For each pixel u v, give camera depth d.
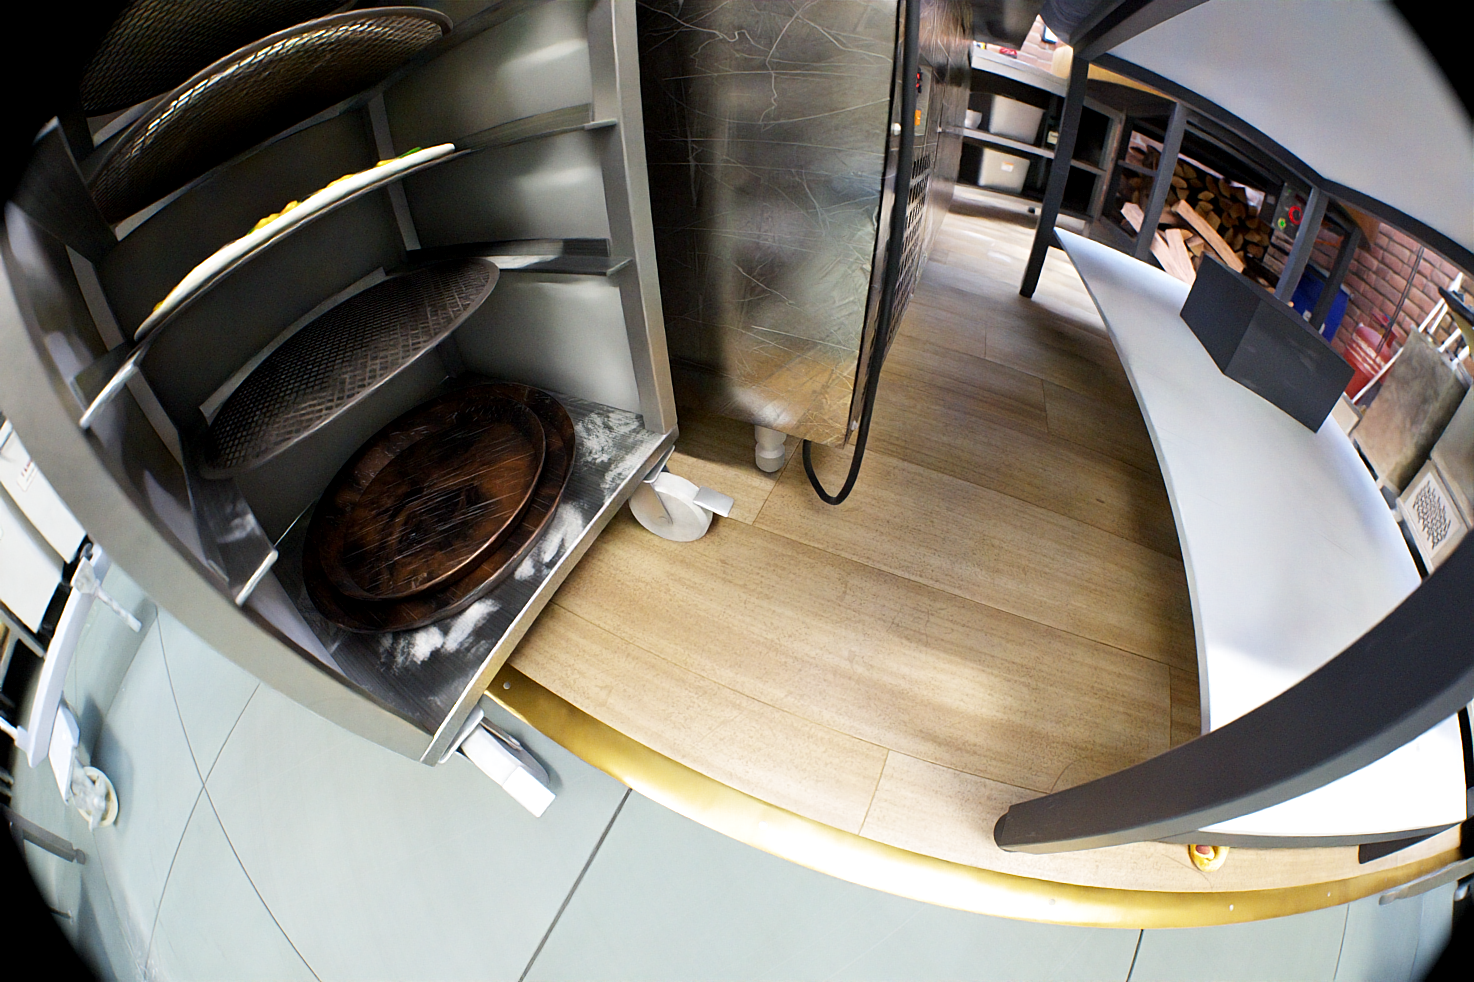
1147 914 0.236
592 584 0.519
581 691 0.434
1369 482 0.338
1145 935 0.222
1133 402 0.804
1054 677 0.434
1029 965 0.237
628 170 0.261
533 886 0.299
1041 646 0.460
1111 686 0.419
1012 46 0.915
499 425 0.463
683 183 0.330
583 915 0.287
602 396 0.481
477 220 0.356
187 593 0.086
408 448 0.444
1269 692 0.177
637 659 0.460
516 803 0.351
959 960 0.255
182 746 0.264
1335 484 0.325
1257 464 0.336
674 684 0.444
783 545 0.557
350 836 0.287
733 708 0.428
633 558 0.543
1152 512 0.594
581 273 0.303
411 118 0.272
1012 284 1.200
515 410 0.451
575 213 0.320
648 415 0.442
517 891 0.293
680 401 0.528
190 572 0.088
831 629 0.485
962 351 0.880
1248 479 0.318
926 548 0.554
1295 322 0.342
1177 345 0.518
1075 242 0.876
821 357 0.411
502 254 0.351
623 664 0.456
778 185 0.305
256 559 0.128
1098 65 0.562
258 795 0.276
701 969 0.262
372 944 0.213
